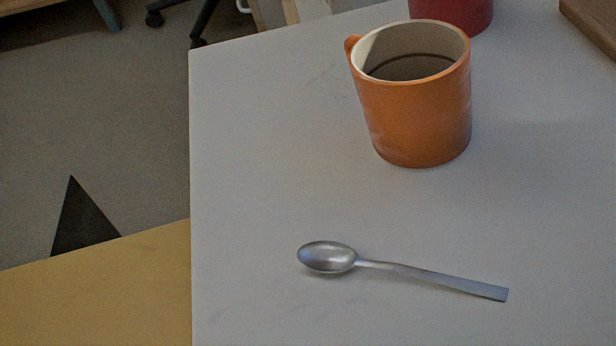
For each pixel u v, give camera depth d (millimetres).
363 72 476
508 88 534
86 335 776
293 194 499
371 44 472
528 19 596
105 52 2146
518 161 475
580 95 510
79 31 2291
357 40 484
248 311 430
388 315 406
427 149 469
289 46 647
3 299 846
